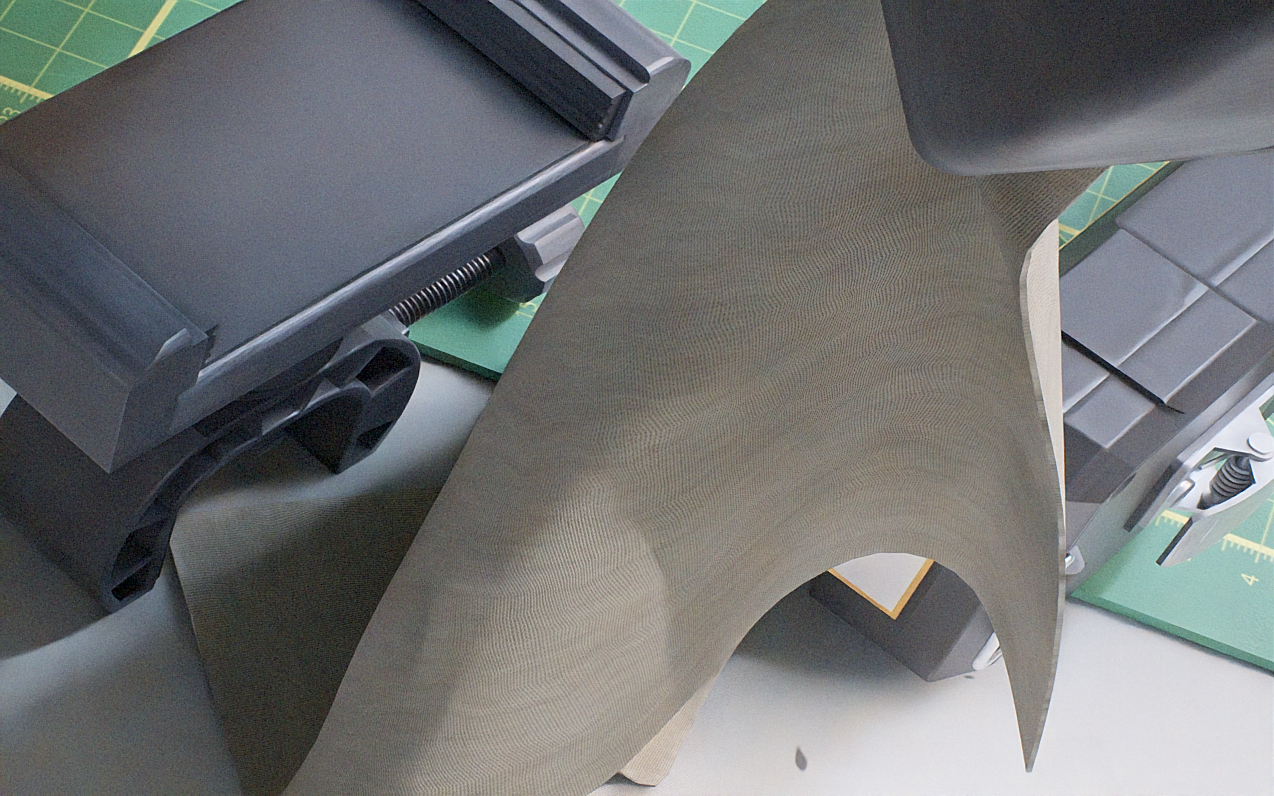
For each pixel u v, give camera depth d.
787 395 0.370
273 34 0.423
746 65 0.347
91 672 0.457
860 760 0.472
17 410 0.446
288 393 0.444
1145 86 0.238
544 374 0.370
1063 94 0.247
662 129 0.362
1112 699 0.486
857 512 0.410
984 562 0.410
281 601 0.467
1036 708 0.393
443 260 0.414
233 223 0.404
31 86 0.513
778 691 0.476
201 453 0.440
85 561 0.449
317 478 0.483
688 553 0.382
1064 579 0.361
